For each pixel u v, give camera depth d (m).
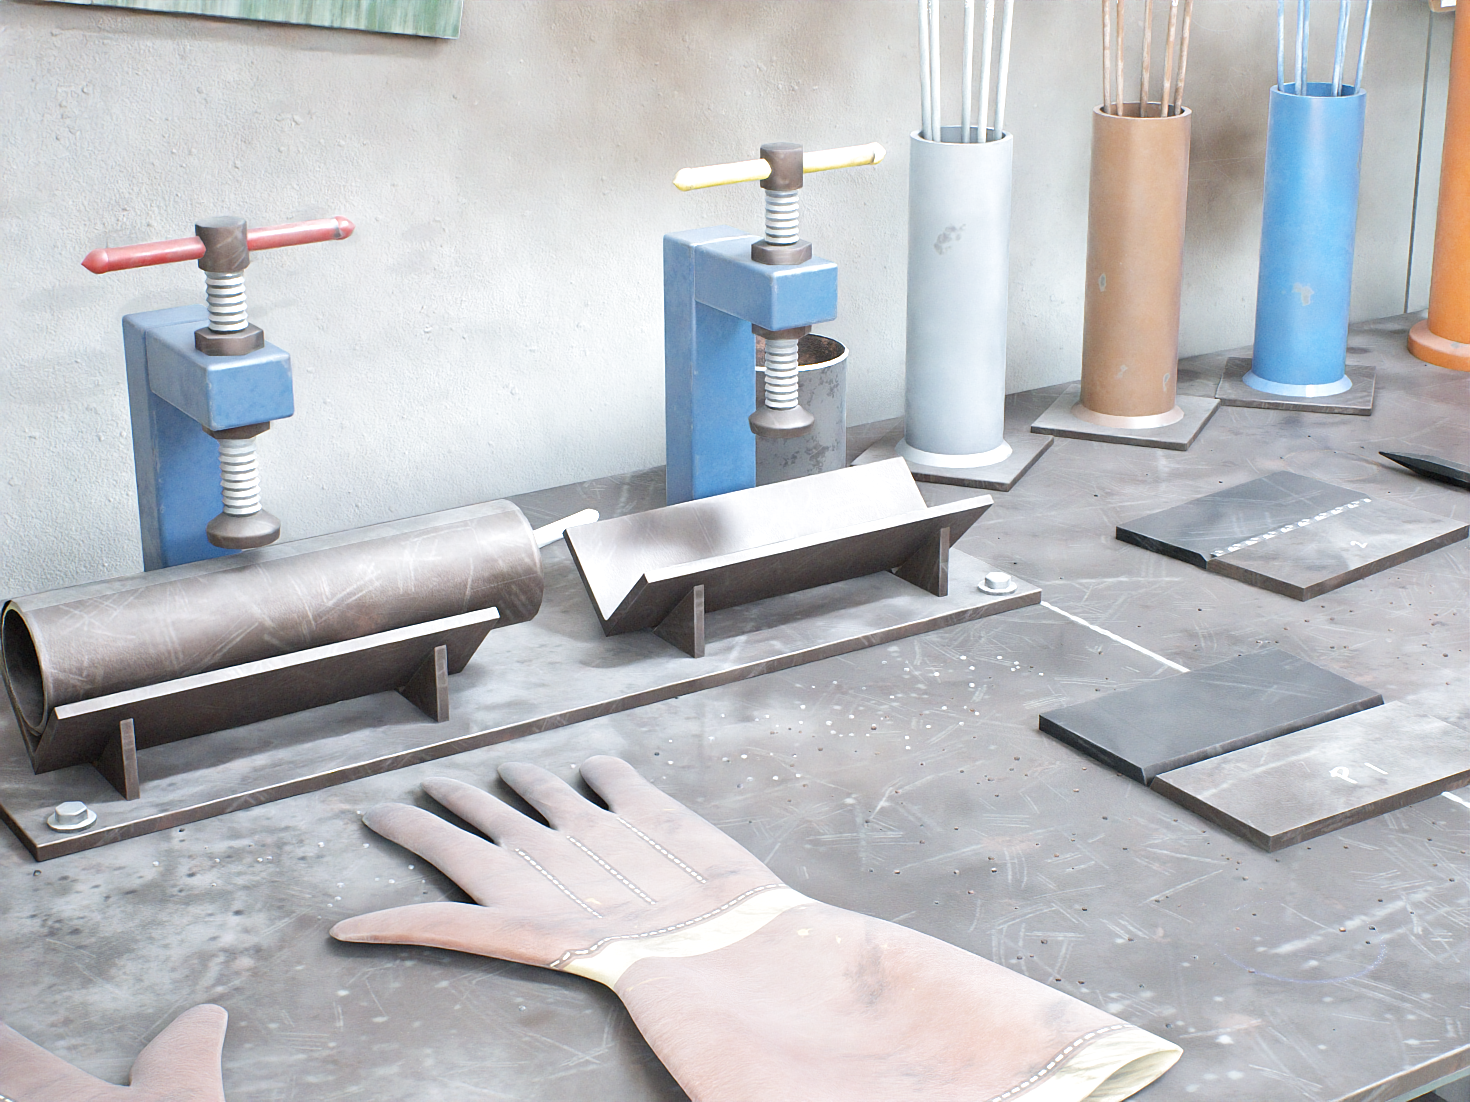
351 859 1.081
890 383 1.670
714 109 1.535
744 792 1.141
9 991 0.980
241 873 1.070
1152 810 1.122
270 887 1.058
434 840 1.070
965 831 1.103
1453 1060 0.935
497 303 1.492
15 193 1.319
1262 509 1.469
